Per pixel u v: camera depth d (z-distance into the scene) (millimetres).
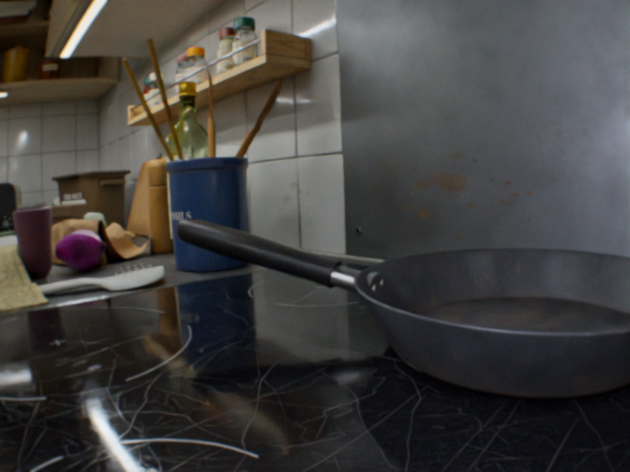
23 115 1502
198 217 600
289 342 312
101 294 494
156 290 483
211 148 691
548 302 353
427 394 224
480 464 158
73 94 1528
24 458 153
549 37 407
